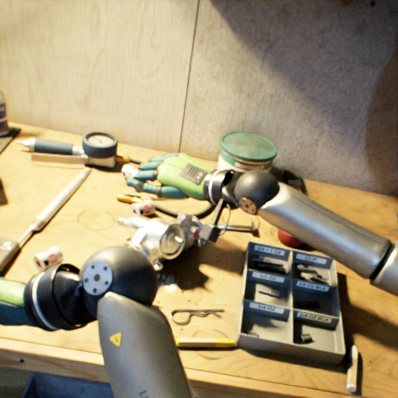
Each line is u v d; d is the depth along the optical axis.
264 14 1.005
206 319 0.827
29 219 0.936
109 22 1.034
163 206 1.044
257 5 0.995
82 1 1.011
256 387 0.742
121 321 0.425
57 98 1.148
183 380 0.429
